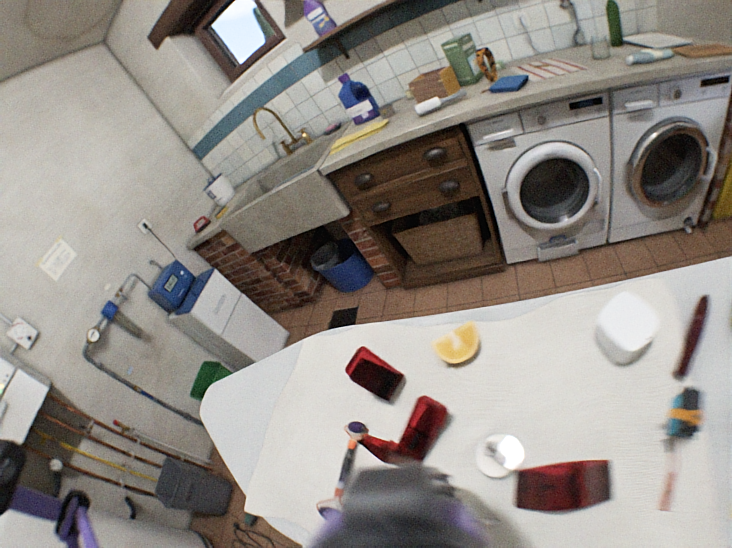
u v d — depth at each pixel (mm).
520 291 1319
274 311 2319
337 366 461
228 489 1314
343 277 1868
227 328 1577
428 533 57
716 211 762
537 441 243
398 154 1079
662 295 238
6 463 116
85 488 821
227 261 1896
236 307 1666
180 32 1226
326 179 1228
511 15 894
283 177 1792
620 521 140
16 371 593
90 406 1013
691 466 126
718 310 179
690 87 476
